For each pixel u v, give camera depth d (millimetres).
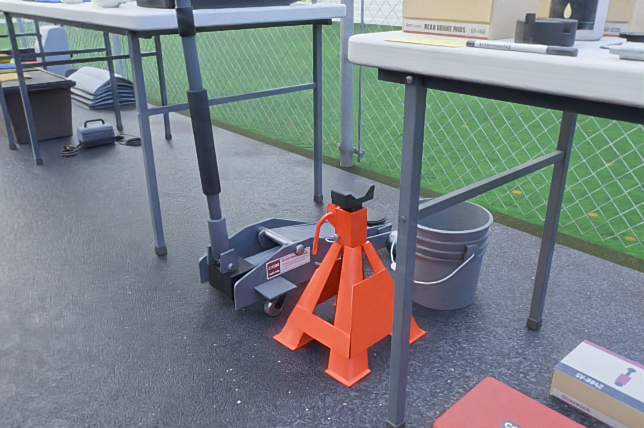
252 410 1151
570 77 620
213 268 1503
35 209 2156
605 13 778
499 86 697
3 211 2138
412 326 1374
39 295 1571
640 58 597
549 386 1215
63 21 1923
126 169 2601
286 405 1164
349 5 2355
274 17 1684
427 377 1244
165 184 2411
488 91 746
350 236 1245
